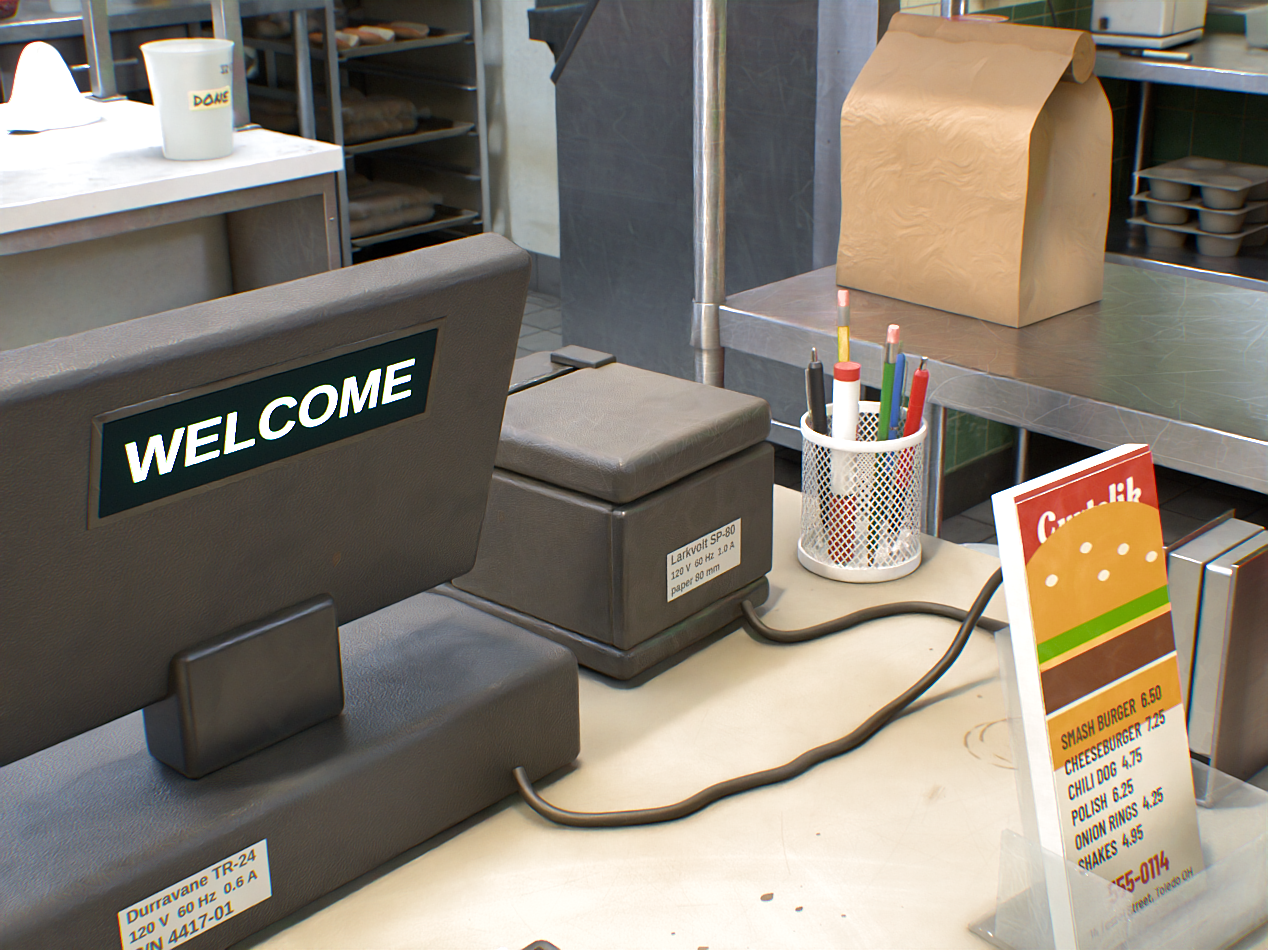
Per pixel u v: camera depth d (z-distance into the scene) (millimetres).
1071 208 1384
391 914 839
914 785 939
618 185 3754
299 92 4615
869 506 1154
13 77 4037
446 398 842
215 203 2292
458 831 904
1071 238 1393
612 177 3761
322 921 835
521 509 1050
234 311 736
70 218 2134
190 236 2564
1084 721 784
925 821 907
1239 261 3319
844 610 1136
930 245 1399
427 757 871
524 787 912
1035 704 771
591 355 1157
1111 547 792
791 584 1173
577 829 904
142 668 786
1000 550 765
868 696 1030
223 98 2293
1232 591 871
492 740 902
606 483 998
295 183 2370
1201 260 3330
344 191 4814
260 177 2306
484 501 909
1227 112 3614
